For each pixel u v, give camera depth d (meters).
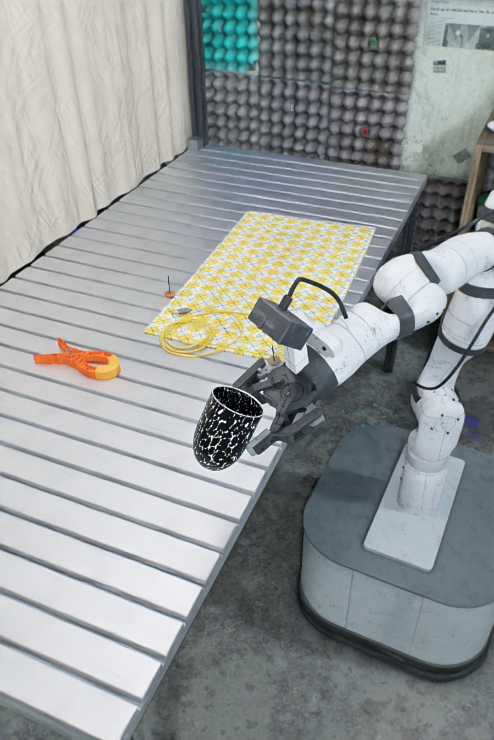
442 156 2.454
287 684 1.508
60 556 0.913
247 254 1.581
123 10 1.692
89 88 1.632
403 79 2.315
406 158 2.513
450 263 0.949
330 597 1.506
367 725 1.435
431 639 1.426
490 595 1.346
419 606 1.378
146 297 1.442
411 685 1.503
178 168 2.038
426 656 1.470
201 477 1.032
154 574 0.889
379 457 1.655
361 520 1.500
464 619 1.363
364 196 1.852
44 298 1.445
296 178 1.963
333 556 1.425
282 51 2.457
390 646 1.509
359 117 2.454
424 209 2.574
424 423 1.322
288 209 1.786
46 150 1.543
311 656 1.560
